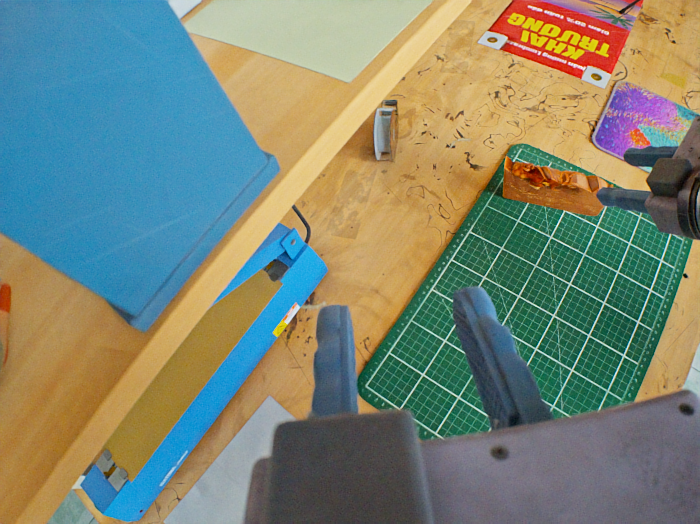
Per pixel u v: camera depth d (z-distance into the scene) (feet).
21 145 0.316
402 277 1.846
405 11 0.720
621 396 1.439
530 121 2.079
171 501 1.605
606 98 2.057
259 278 1.729
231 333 1.646
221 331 1.658
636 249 1.669
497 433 0.338
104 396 0.504
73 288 0.591
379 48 0.683
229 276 0.600
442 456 0.328
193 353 1.640
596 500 0.267
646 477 0.271
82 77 0.333
